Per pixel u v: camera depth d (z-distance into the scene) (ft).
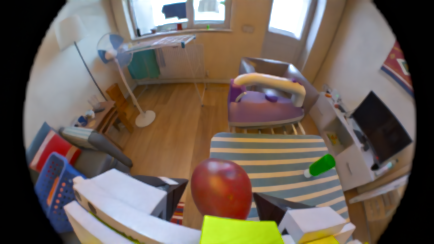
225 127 4.827
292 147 0.946
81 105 3.030
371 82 2.364
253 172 0.808
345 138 3.846
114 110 3.356
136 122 4.765
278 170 0.813
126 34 4.293
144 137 4.337
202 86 6.783
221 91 6.456
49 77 1.388
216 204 0.292
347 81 3.655
